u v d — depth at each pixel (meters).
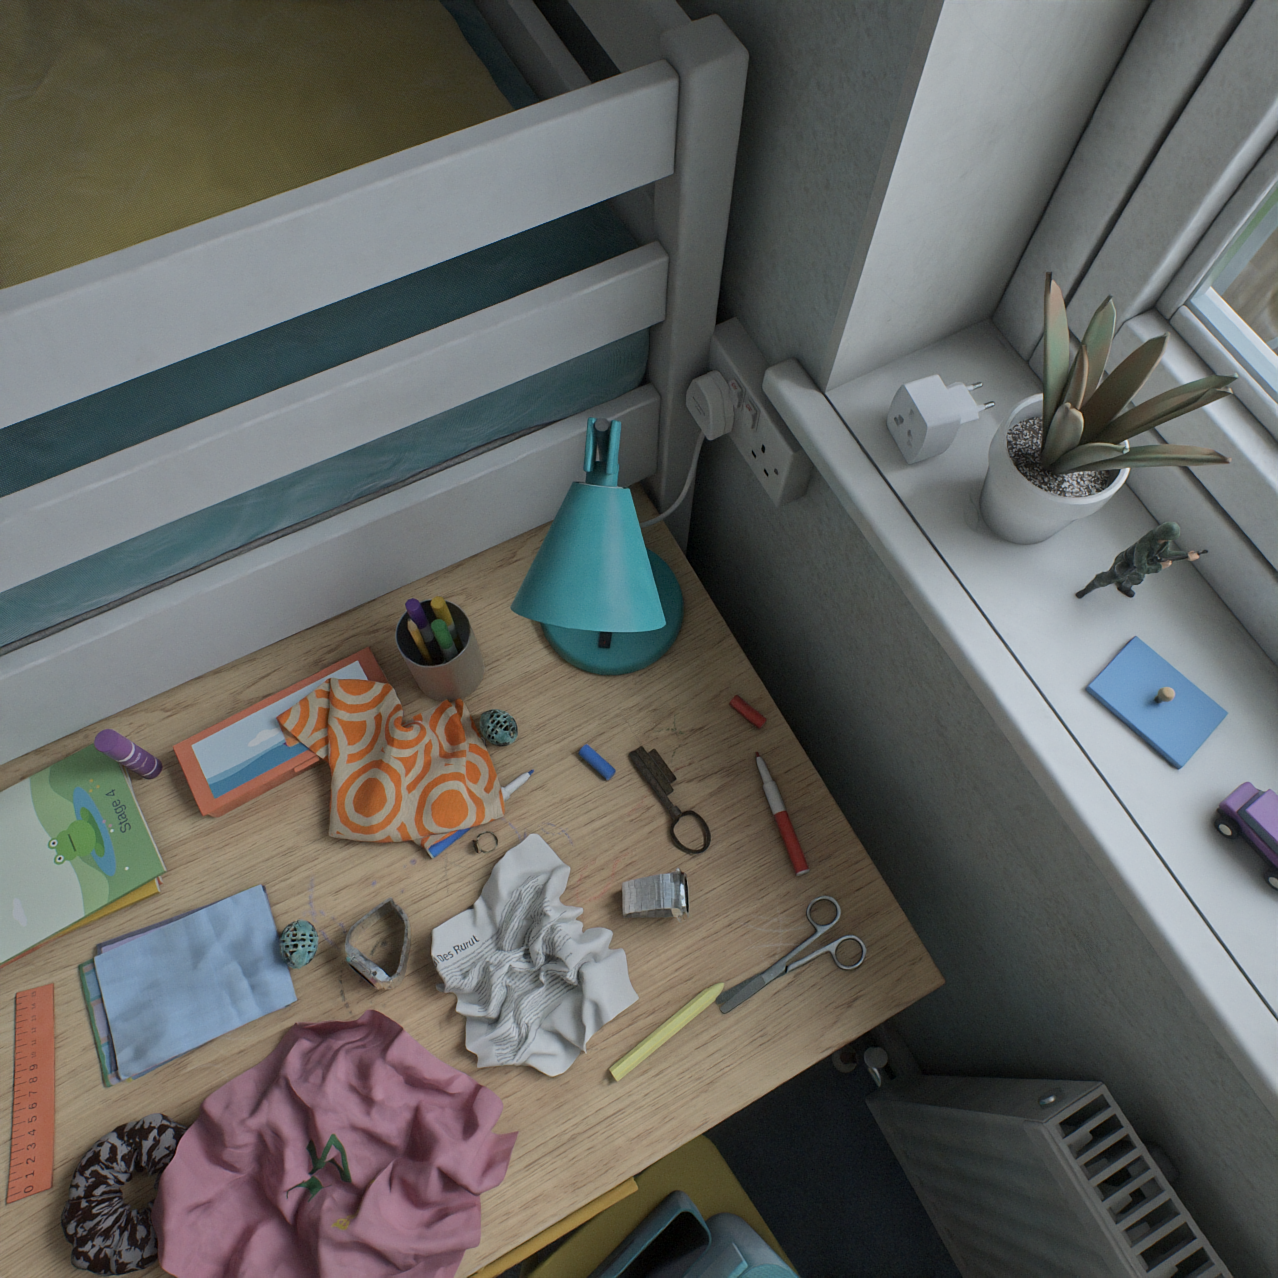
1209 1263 0.736
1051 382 0.642
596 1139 0.824
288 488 0.805
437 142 0.594
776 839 0.925
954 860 0.945
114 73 0.766
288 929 0.855
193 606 0.836
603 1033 0.856
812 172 0.660
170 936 0.871
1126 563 0.660
